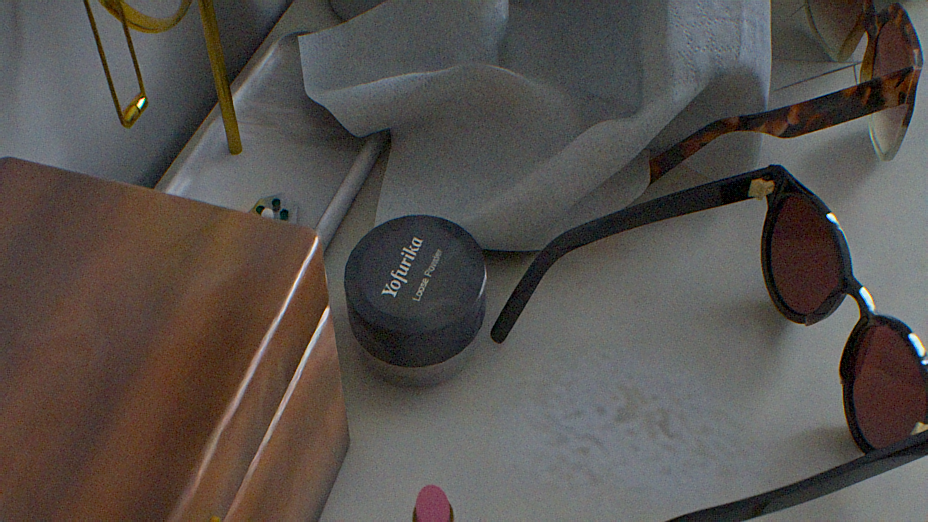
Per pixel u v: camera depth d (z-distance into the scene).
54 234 0.320
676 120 0.457
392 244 0.405
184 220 0.319
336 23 0.563
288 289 0.298
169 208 0.323
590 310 0.424
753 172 0.399
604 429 0.388
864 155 0.468
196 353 0.286
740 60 0.407
